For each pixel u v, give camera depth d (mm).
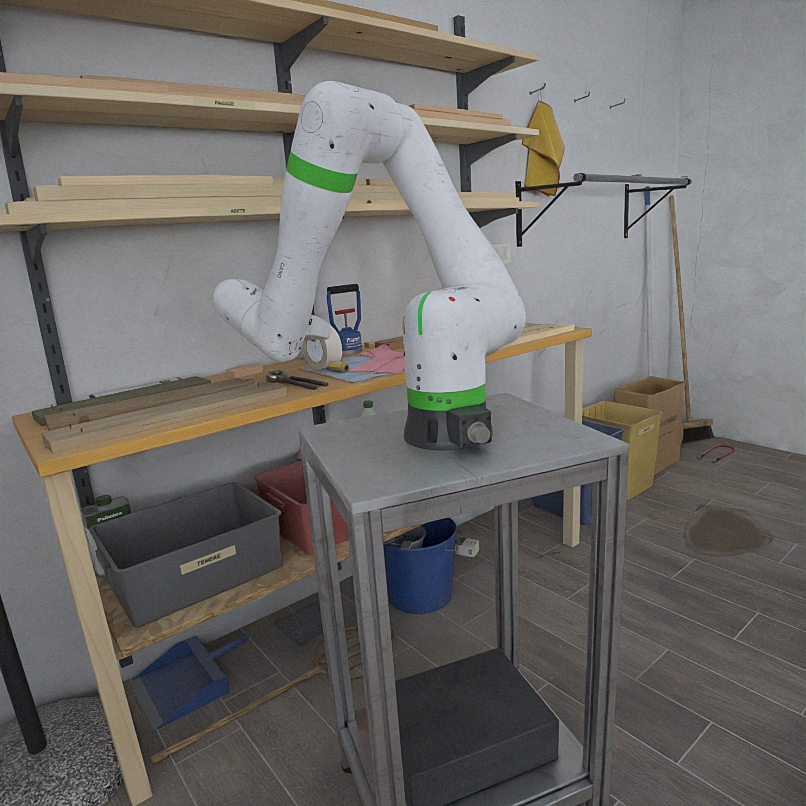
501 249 2290
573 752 1159
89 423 1157
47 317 1365
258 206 1407
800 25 2514
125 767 1229
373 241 1947
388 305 2031
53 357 1388
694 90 2933
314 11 1409
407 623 1840
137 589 1228
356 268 1922
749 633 1670
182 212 1298
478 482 837
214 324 1653
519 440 971
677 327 3293
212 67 1527
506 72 2196
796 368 2853
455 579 2062
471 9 2040
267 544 1413
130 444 1101
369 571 816
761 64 2672
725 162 2900
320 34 1558
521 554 2194
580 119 2515
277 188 1506
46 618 1495
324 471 926
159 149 1481
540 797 1079
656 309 3197
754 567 1991
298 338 1182
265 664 1694
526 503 2608
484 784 1089
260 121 1487
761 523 2278
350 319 1941
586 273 2731
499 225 2310
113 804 1264
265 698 1544
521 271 2437
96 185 1242
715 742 1320
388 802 920
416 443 971
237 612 1855
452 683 1236
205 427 1190
